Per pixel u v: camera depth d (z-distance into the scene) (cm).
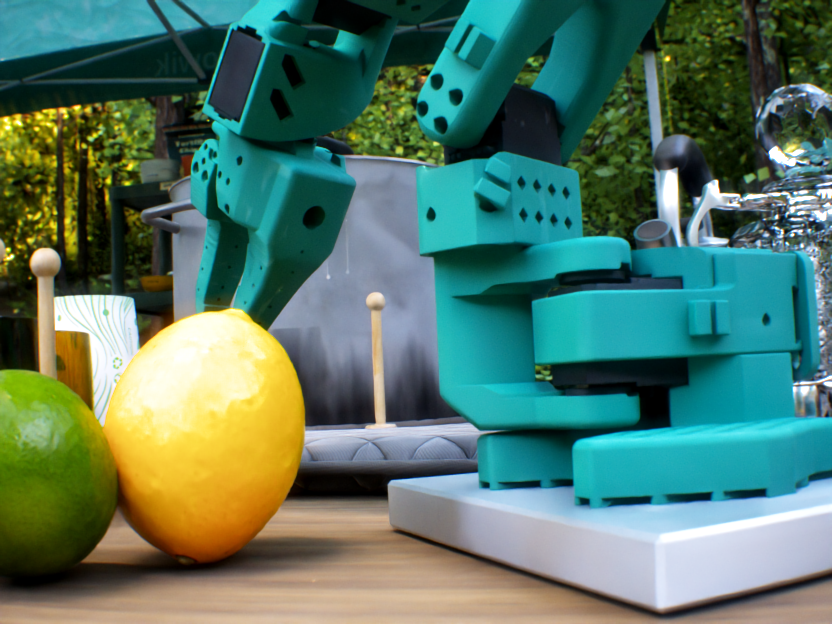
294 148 36.7
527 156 29.1
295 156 36.5
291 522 35.8
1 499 22.0
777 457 23.0
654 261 27.8
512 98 28.8
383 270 63.8
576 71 30.2
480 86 27.1
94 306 52.0
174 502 25.2
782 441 23.1
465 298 29.2
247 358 27.0
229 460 25.5
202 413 25.6
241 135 34.5
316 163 36.7
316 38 317.1
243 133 34.5
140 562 27.8
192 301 66.4
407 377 64.0
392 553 28.4
